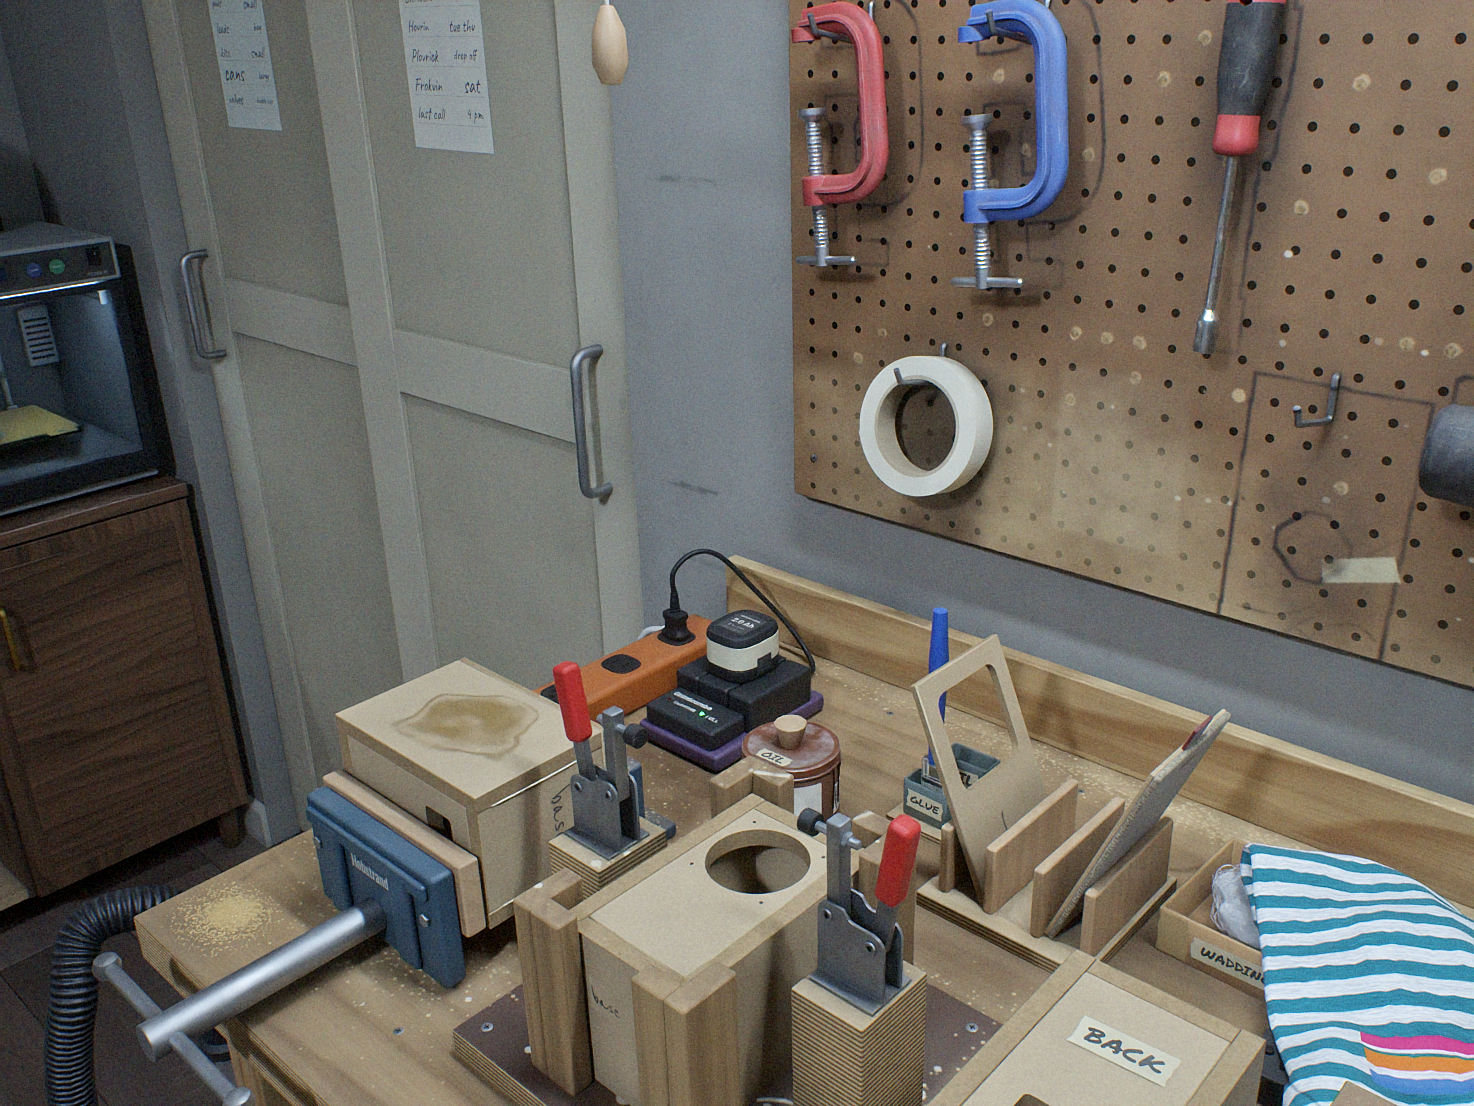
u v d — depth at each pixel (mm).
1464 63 742
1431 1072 717
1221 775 987
